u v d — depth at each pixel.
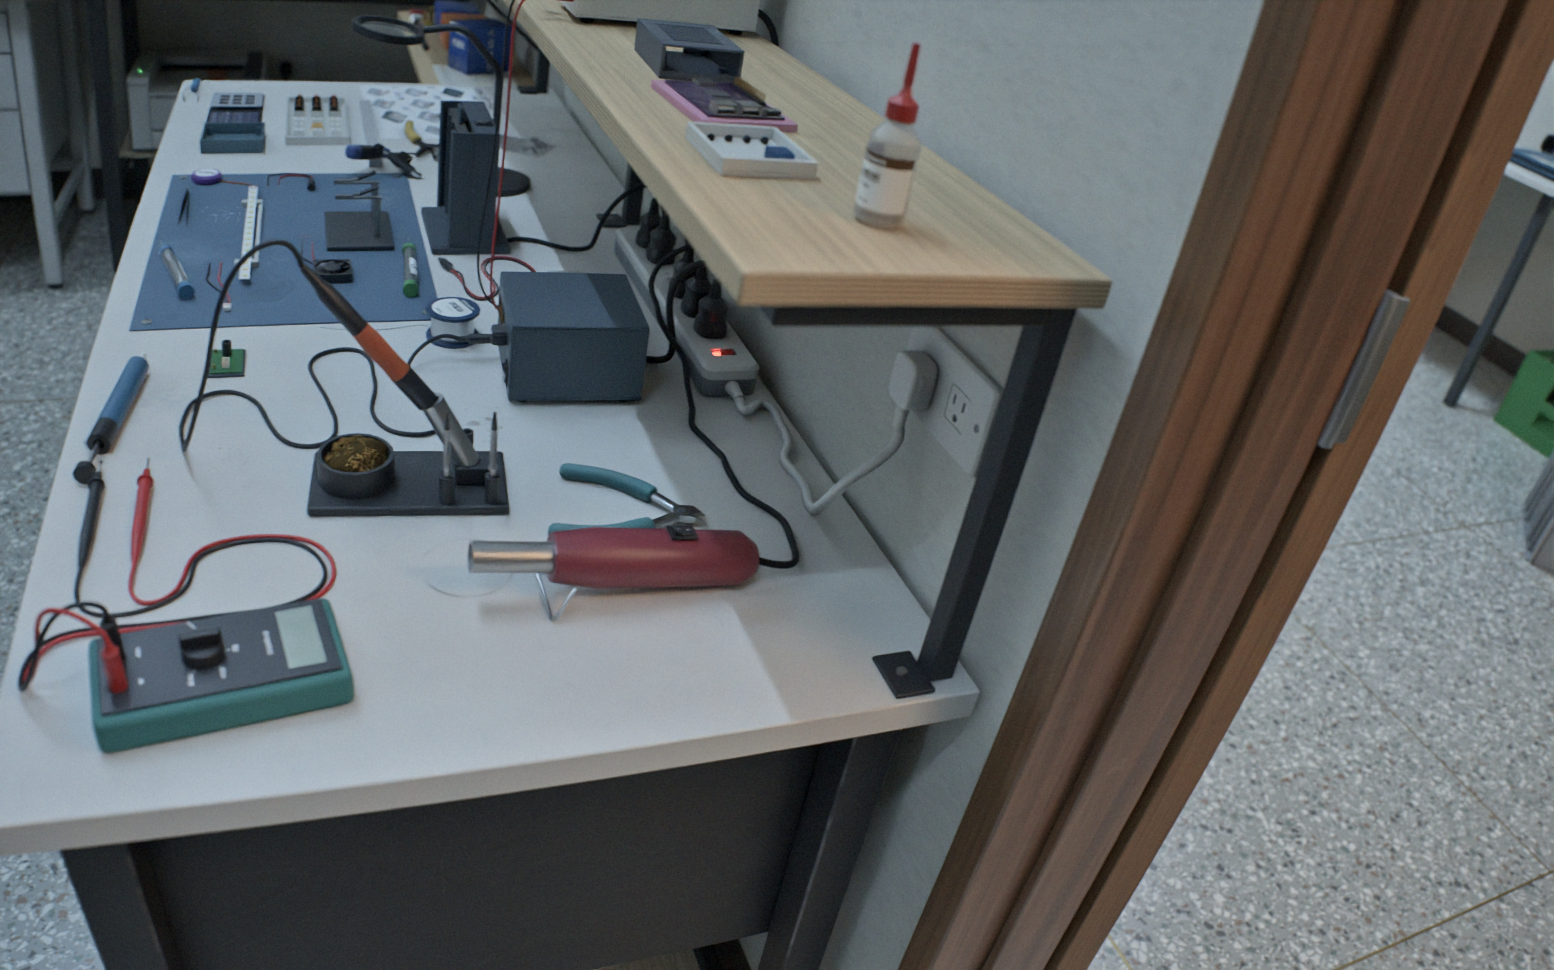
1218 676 0.743
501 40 2.025
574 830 0.790
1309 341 0.560
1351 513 2.652
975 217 0.635
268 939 0.743
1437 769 1.878
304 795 0.581
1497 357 3.879
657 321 1.134
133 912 0.625
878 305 0.542
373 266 1.144
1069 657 0.659
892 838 0.901
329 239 1.171
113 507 0.747
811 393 0.993
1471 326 3.973
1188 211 0.550
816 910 0.894
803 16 0.954
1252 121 0.494
